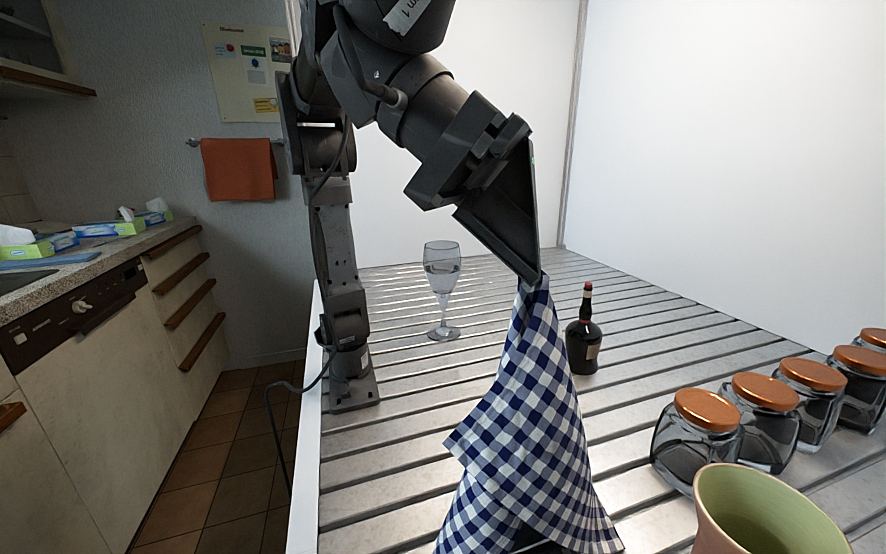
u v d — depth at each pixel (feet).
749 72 2.347
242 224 5.900
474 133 0.626
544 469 0.876
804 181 2.144
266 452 4.825
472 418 0.879
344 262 1.704
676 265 3.037
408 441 1.551
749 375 1.428
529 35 3.601
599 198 3.818
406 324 2.597
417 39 0.646
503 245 0.824
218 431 5.200
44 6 4.236
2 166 4.583
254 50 5.146
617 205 3.587
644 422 1.641
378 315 2.744
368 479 1.402
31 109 4.669
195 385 5.069
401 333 2.469
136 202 5.355
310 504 1.290
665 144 2.994
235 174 5.382
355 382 1.898
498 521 0.901
